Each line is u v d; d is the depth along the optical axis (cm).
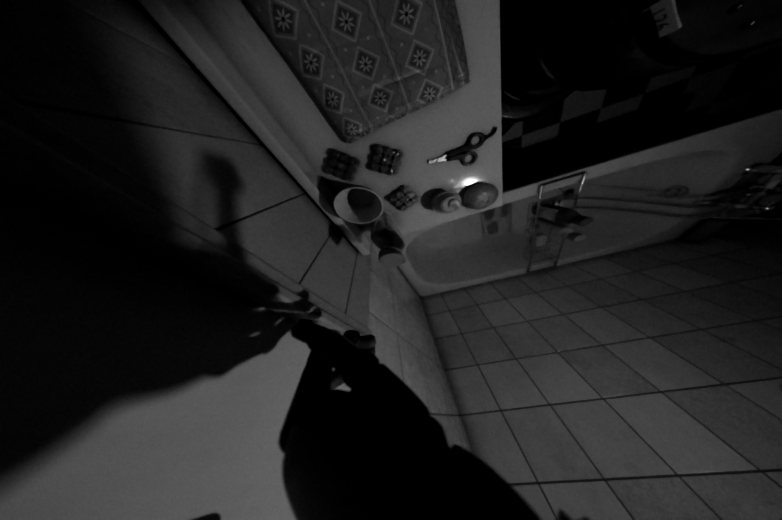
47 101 8.4
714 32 17.9
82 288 7.6
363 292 32.1
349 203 34.1
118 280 8.6
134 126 11.2
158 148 11.9
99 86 10.6
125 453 6.8
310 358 9.8
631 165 58.4
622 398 49.8
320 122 27.2
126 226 8.4
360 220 30.1
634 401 48.7
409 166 32.8
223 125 19.0
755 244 73.4
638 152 55.5
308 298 17.4
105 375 7.2
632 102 87.2
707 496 35.6
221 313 11.8
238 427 10.0
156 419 7.8
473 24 21.7
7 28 8.4
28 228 7.2
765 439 38.6
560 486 41.4
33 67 8.5
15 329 6.1
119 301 8.4
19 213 7.2
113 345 7.7
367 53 22.2
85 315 7.4
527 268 94.9
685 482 37.5
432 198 36.9
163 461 7.5
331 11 19.8
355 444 5.5
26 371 6.0
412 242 116.7
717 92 87.1
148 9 15.4
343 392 7.2
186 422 8.5
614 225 95.8
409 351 41.0
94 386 6.9
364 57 22.4
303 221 24.7
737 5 15.7
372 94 24.7
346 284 27.5
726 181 65.6
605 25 21.2
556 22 24.4
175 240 9.4
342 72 22.7
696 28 18.0
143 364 8.1
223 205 14.4
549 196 105.7
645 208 87.1
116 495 6.3
